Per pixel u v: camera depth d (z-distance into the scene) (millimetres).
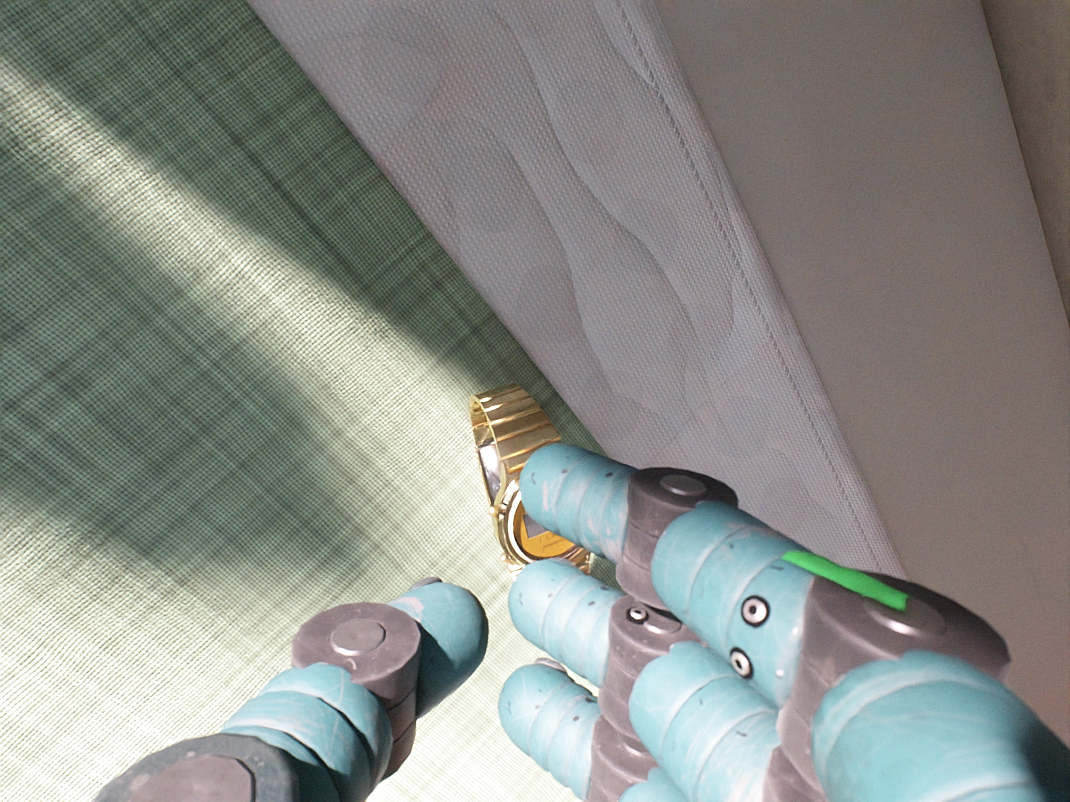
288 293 170
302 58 165
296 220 168
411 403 186
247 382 169
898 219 254
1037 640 333
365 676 91
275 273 168
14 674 158
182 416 164
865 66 237
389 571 191
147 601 167
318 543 182
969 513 297
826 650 59
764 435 240
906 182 253
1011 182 276
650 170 206
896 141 248
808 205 236
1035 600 327
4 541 154
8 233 146
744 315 229
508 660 211
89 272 152
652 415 221
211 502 170
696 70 210
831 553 263
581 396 210
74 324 153
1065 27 247
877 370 262
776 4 218
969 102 260
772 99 223
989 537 306
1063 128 268
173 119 154
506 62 184
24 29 142
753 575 71
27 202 146
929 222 261
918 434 276
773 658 65
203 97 156
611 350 211
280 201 166
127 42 149
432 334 186
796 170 232
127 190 153
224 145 159
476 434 194
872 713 51
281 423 173
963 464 291
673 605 80
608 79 196
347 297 175
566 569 109
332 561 184
